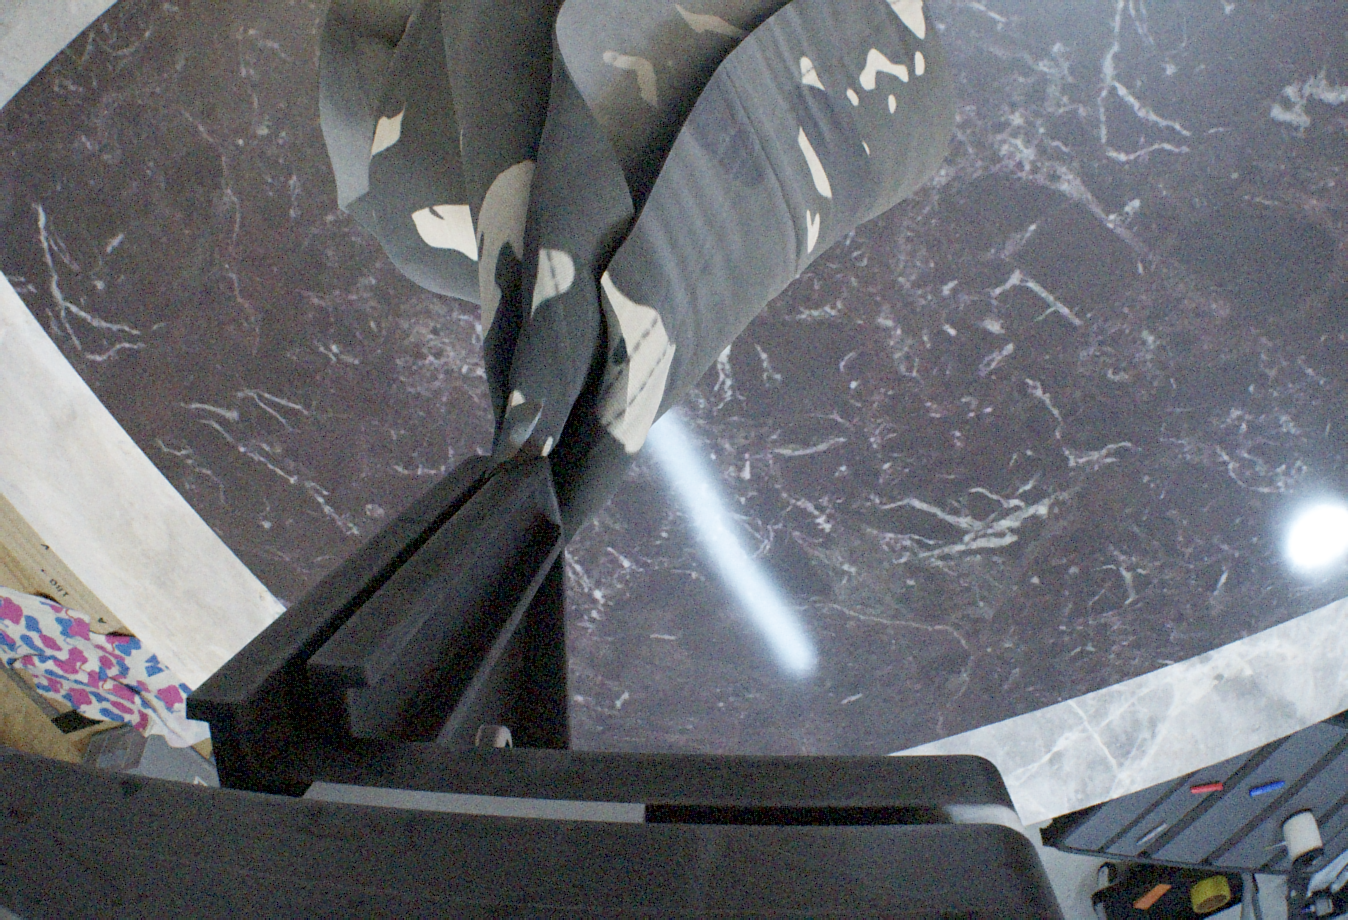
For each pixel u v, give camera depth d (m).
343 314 0.414
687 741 0.588
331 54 0.303
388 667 0.083
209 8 0.330
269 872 0.051
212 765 1.701
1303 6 0.318
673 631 0.529
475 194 0.186
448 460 0.461
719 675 0.551
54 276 0.398
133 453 0.464
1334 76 0.335
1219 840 1.221
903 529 0.484
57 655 1.482
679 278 0.163
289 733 0.074
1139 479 0.464
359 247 0.395
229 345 0.423
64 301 0.407
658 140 0.187
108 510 0.487
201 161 0.369
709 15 0.219
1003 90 0.352
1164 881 2.140
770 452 0.456
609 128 0.182
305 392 0.438
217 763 0.068
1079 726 0.587
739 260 0.188
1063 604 0.517
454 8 0.218
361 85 0.311
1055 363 0.425
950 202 0.381
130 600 0.529
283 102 0.356
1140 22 0.332
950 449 0.454
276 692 0.072
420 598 0.088
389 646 0.079
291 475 0.468
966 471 0.462
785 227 0.208
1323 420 0.441
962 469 0.461
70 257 0.393
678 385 0.170
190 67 0.344
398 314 0.414
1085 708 0.576
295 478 0.469
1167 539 0.488
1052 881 2.250
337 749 0.072
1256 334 0.413
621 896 0.050
